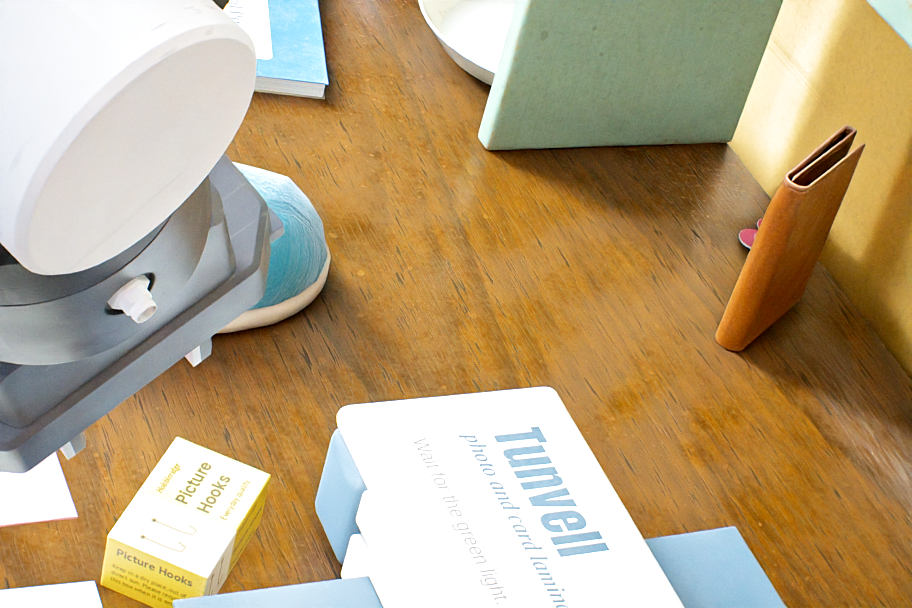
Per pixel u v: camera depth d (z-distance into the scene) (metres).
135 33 0.362
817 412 1.002
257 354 0.936
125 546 0.780
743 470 0.951
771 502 0.937
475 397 0.842
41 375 0.528
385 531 0.782
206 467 0.824
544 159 1.131
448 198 1.077
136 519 0.791
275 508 0.857
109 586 0.796
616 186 1.126
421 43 1.203
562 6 1.072
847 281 1.145
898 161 1.093
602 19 1.089
